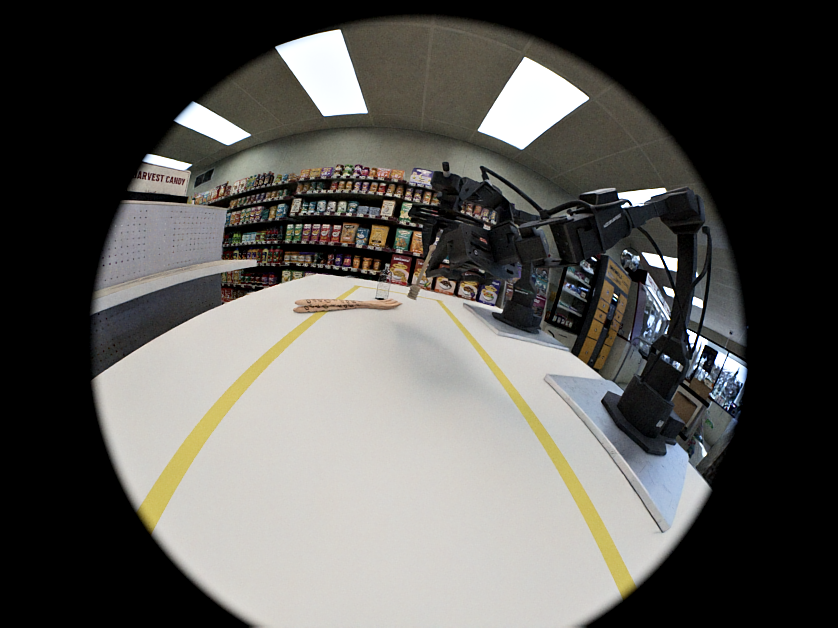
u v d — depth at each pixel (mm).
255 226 1652
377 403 197
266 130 851
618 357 2043
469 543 76
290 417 144
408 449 151
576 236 133
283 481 89
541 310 2102
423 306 673
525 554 61
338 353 270
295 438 127
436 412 204
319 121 1029
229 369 161
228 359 175
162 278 171
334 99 694
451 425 189
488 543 75
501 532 83
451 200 293
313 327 330
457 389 254
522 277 655
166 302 297
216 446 80
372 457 135
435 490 117
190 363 131
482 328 581
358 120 1143
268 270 1935
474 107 789
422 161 1580
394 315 500
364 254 1978
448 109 899
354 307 477
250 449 97
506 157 1503
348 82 490
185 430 68
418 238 1670
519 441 177
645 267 1871
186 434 67
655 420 130
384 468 128
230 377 152
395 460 138
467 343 426
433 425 185
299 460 110
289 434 128
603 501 85
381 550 67
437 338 414
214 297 618
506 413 221
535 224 161
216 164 965
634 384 197
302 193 1346
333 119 1048
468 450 160
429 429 179
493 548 71
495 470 140
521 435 186
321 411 165
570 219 127
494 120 900
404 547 71
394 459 139
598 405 244
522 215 439
